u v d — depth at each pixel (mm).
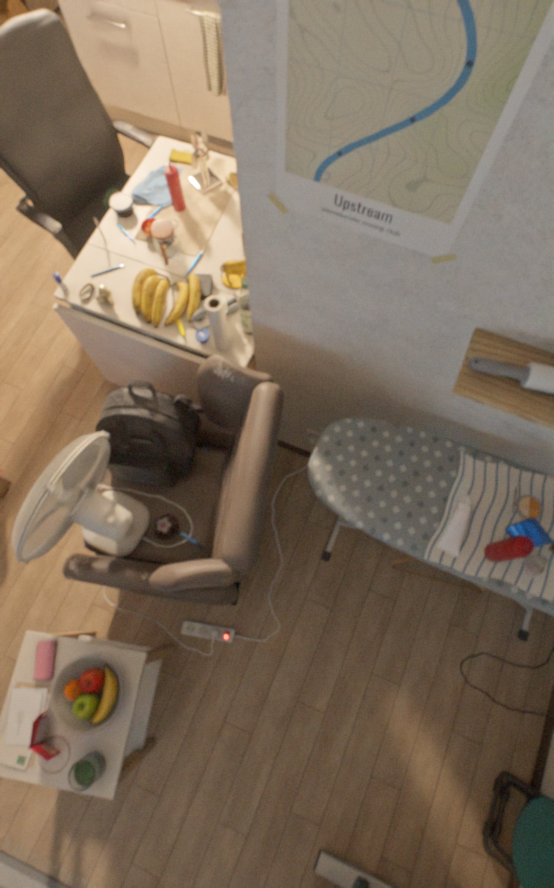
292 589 2189
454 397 1381
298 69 735
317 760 1973
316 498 2320
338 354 1427
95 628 2155
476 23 597
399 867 1854
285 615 2154
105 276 1862
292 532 2271
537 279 903
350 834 1891
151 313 1769
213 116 2753
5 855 1890
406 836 1885
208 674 2085
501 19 584
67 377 2558
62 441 2443
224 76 2458
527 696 2030
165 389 2199
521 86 638
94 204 2298
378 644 2107
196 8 2265
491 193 788
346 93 736
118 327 1827
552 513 1387
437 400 1433
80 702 1490
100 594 2201
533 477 1422
